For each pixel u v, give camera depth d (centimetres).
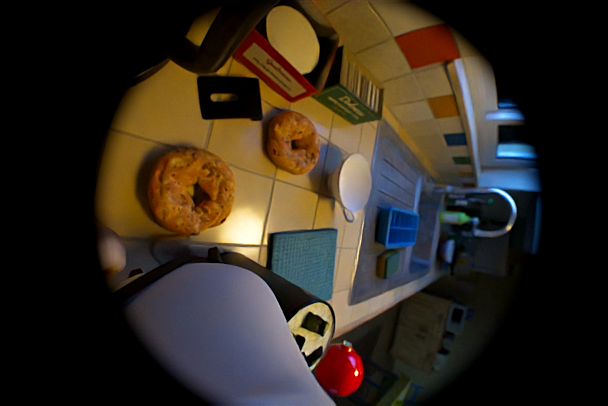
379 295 60.6
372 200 50.3
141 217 17.8
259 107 23.8
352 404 273.0
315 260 35.7
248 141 25.4
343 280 44.8
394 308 338.0
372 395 333.0
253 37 18.7
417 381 333.3
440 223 117.2
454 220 106.1
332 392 24.5
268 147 26.5
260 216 27.8
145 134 17.2
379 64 37.8
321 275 37.3
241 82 22.2
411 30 28.2
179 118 19.3
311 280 35.4
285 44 22.4
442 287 344.1
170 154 17.4
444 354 296.0
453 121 51.0
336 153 38.6
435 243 112.4
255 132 26.0
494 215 176.5
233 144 24.0
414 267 97.7
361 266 49.6
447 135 59.2
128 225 16.9
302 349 14.3
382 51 34.3
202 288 5.1
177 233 18.9
